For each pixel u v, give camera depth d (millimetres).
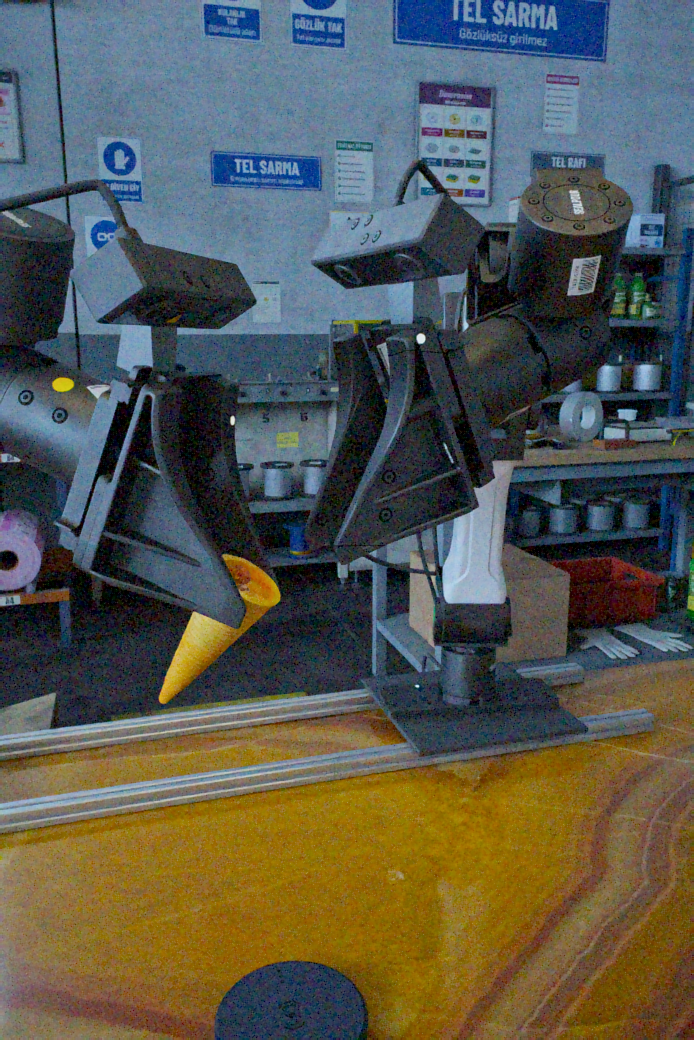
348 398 489
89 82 3943
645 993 596
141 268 368
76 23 3883
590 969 617
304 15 4142
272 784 852
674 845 764
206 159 4146
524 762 908
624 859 743
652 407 5009
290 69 4174
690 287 5030
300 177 4283
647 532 4755
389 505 457
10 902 692
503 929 657
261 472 4211
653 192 4836
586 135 4665
